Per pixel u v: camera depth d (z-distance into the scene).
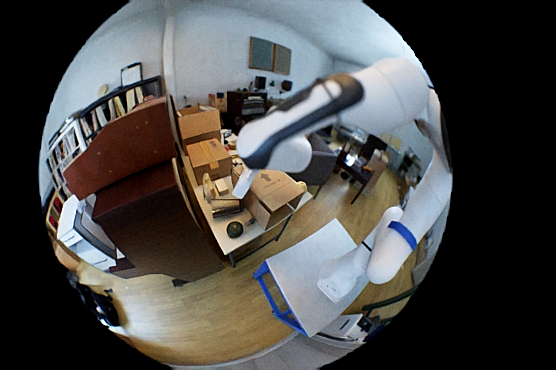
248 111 2.063
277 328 0.484
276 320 0.556
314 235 0.528
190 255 0.465
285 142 0.189
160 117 0.237
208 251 0.528
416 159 1.313
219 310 0.637
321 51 2.408
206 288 0.791
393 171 2.302
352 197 1.609
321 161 1.169
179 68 1.434
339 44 1.497
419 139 1.079
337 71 2.986
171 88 1.508
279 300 0.716
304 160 0.263
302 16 0.909
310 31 1.451
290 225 1.326
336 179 1.941
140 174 0.266
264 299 0.734
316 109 0.133
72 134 0.506
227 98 2.195
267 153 0.205
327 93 0.119
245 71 2.047
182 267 0.504
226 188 0.685
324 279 0.325
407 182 1.226
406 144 1.695
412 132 1.316
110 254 0.495
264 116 0.205
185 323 0.463
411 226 0.077
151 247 0.306
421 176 1.203
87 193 0.167
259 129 0.203
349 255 0.275
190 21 0.886
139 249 0.278
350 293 0.255
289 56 2.137
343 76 0.099
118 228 0.201
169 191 0.248
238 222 0.527
